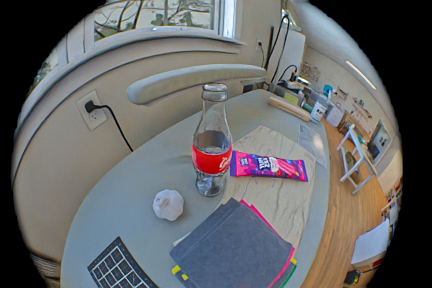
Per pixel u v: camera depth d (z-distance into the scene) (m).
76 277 0.072
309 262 0.131
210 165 0.139
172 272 0.139
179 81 0.176
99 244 0.144
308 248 0.149
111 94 0.248
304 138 0.340
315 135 0.366
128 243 0.158
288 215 0.193
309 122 0.434
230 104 0.440
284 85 0.620
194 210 0.202
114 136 0.344
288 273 0.116
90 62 0.114
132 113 0.354
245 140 0.308
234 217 0.173
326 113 2.850
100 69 0.157
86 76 0.135
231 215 0.176
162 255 0.154
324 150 0.317
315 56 1.691
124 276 0.119
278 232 0.176
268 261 0.122
